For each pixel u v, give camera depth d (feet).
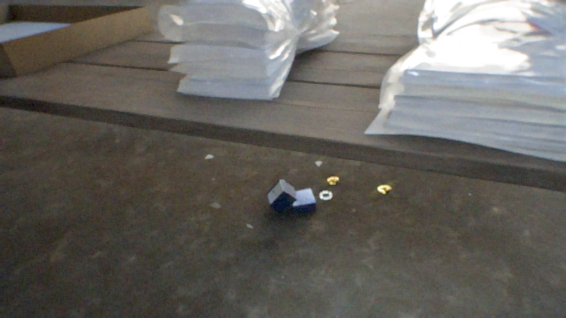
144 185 2.355
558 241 1.779
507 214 1.961
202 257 1.795
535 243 1.774
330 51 1.910
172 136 2.935
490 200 2.068
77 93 1.524
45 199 2.273
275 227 1.957
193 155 2.658
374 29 5.851
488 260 1.697
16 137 3.050
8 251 1.893
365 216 2.000
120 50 2.119
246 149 2.698
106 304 1.585
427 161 1.006
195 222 2.022
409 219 1.963
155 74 1.698
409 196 2.133
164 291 1.630
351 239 1.854
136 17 2.361
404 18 6.480
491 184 2.196
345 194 2.177
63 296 1.632
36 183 2.434
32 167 2.616
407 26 5.927
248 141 1.198
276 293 1.594
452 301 1.519
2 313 1.570
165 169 2.511
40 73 1.796
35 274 1.750
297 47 1.662
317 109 1.272
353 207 2.070
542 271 1.630
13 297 1.640
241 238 1.897
